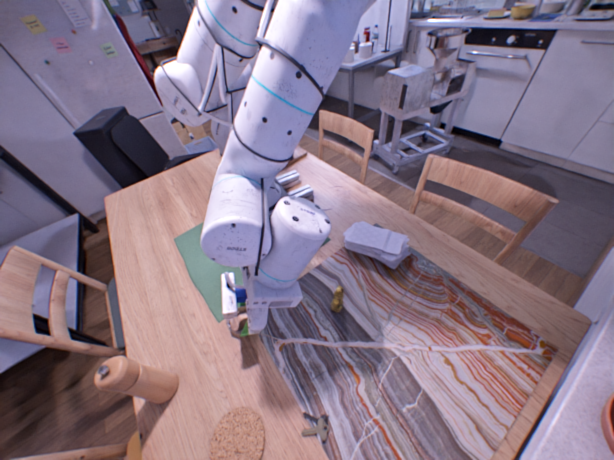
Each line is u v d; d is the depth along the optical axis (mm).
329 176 930
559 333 472
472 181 798
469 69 1723
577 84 1542
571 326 478
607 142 1566
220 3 320
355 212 775
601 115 1541
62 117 1622
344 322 537
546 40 1554
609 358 310
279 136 336
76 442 1042
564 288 1234
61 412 1129
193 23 368
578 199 1626
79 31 1449
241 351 523
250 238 327
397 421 411
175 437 434
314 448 401
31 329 661
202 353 530
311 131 2834
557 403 294
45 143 1640
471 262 602
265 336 537
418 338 496
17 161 1532
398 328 514
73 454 548
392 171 2066
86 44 1493
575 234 1445
